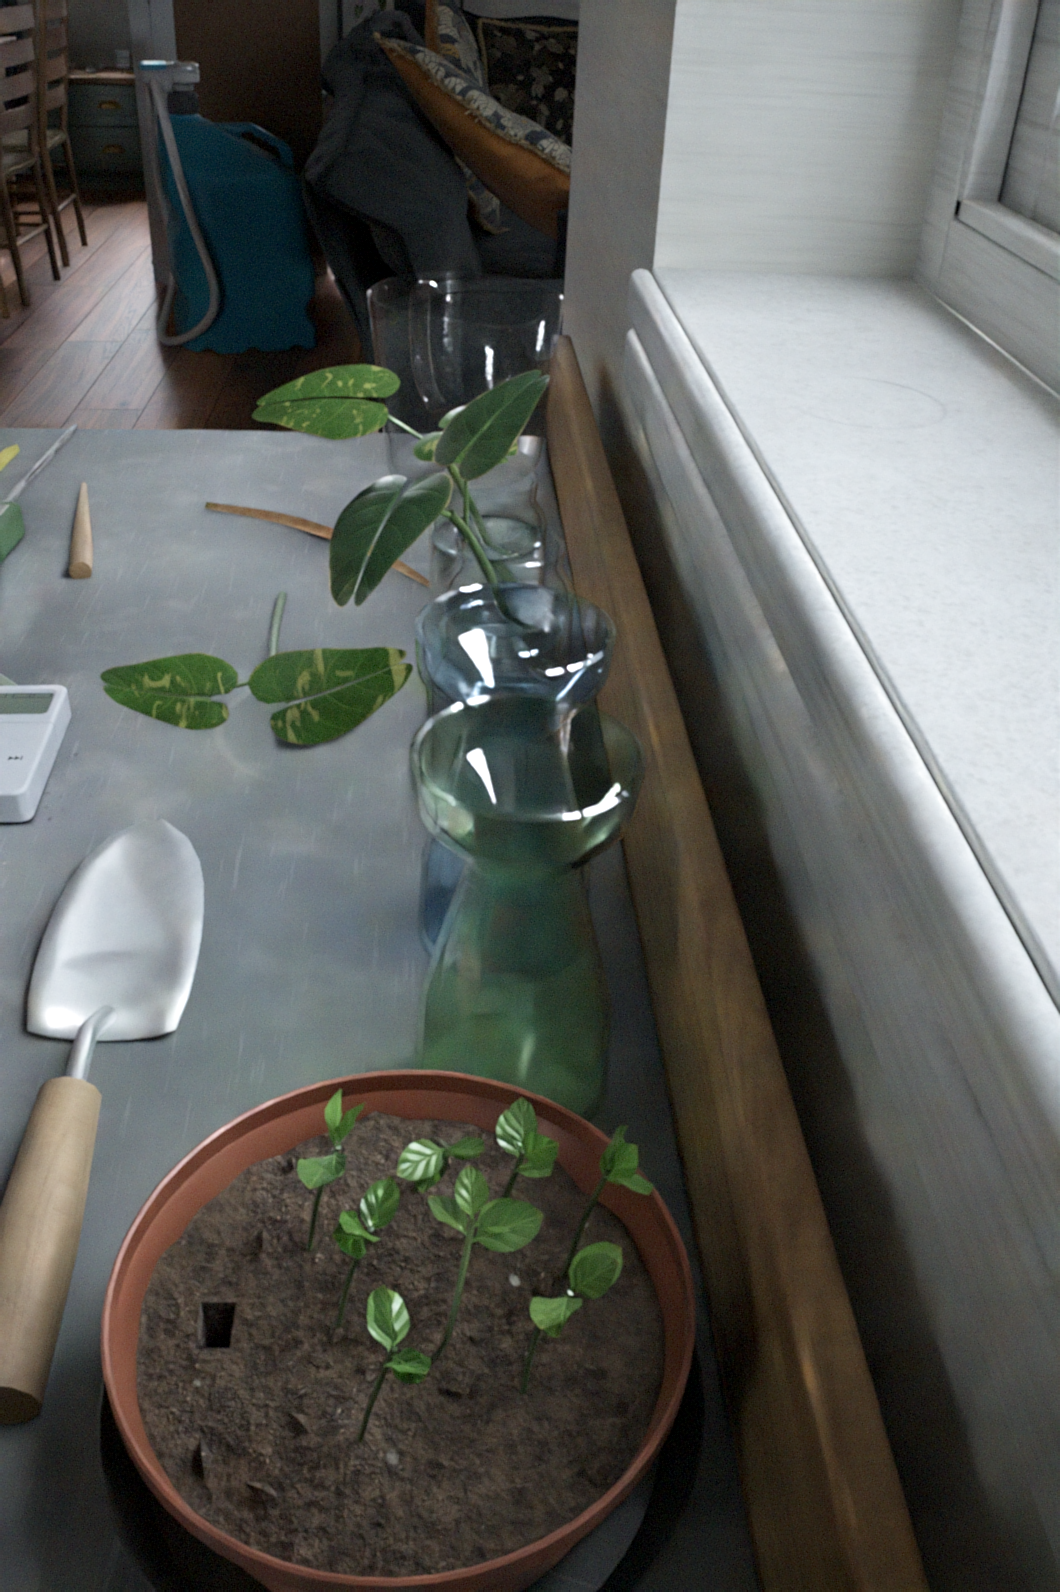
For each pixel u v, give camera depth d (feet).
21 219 18.769
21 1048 1.607
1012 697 1.182
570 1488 1.031
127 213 19.323
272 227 12.915
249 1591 1.080
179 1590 1.055
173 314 14.713
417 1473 1.027
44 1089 1.432
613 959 1.799
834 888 1.189
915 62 2.354
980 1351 0.985
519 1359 1.121
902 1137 1.164
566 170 8.333
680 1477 1.143
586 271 3.718
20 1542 1.119
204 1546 1.108
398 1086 1.326
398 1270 1.179
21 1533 1.125
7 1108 1.527
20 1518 1.136
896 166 2.458
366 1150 1.289
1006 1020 0.847
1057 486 1.642
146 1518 1.112
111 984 1.693
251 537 2.896
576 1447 1.065
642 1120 1.562
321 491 3.134
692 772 1.684
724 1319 1.287
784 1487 1.054
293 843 1.981
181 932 1.759
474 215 11.840
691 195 2.469
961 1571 1.008
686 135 2.407
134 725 2.234
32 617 2.542
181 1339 1.124
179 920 1.778
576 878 1.943
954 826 1.014
